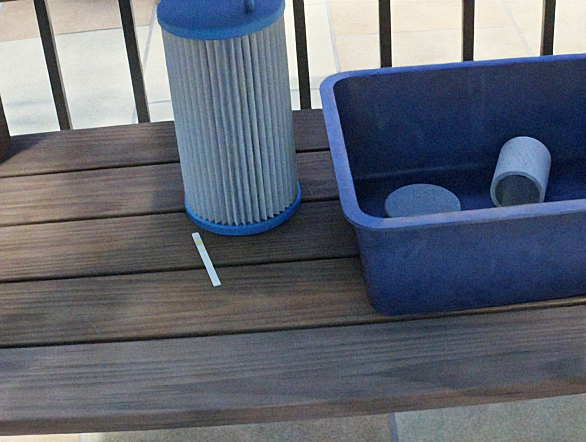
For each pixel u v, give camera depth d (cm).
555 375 91.7
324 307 101.7
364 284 104.1
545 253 95.3
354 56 208.8
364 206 114.4
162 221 115.3
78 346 99.4
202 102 103.3
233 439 128.3
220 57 99.9
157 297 104.7
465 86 113.8
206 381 94.5
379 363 94.8
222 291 104.8
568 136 117.8
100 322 102.1
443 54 207.2
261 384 93.7
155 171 123.7
